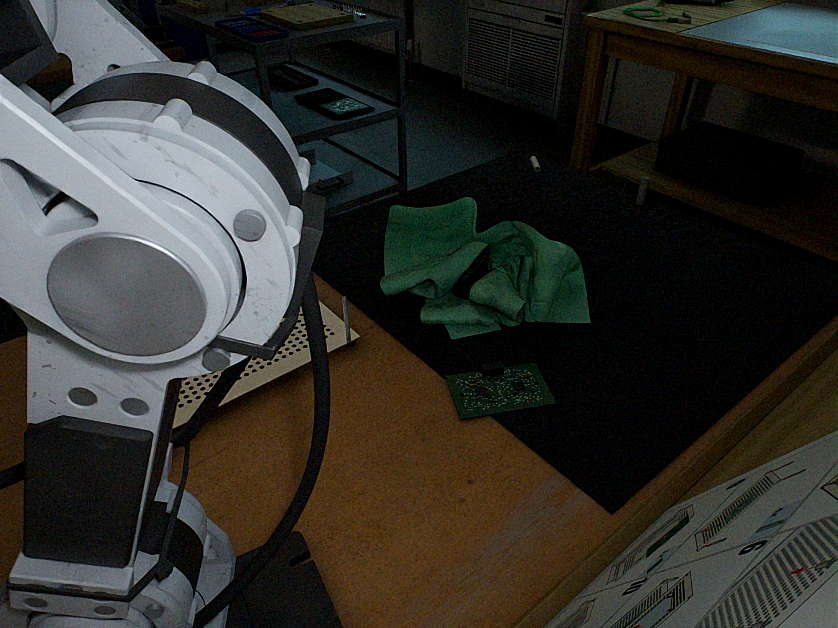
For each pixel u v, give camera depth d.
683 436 0.516
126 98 0.147
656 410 0.540
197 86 0.164
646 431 0.521
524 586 0.414
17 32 0.163
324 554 0.434
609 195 0.876
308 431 0.527
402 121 2.268
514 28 3.237
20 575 0.222
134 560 0.246
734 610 0.207
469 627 0.392
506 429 0.526
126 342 0.155
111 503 0.209
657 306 0.663
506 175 0.934
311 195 0.188
